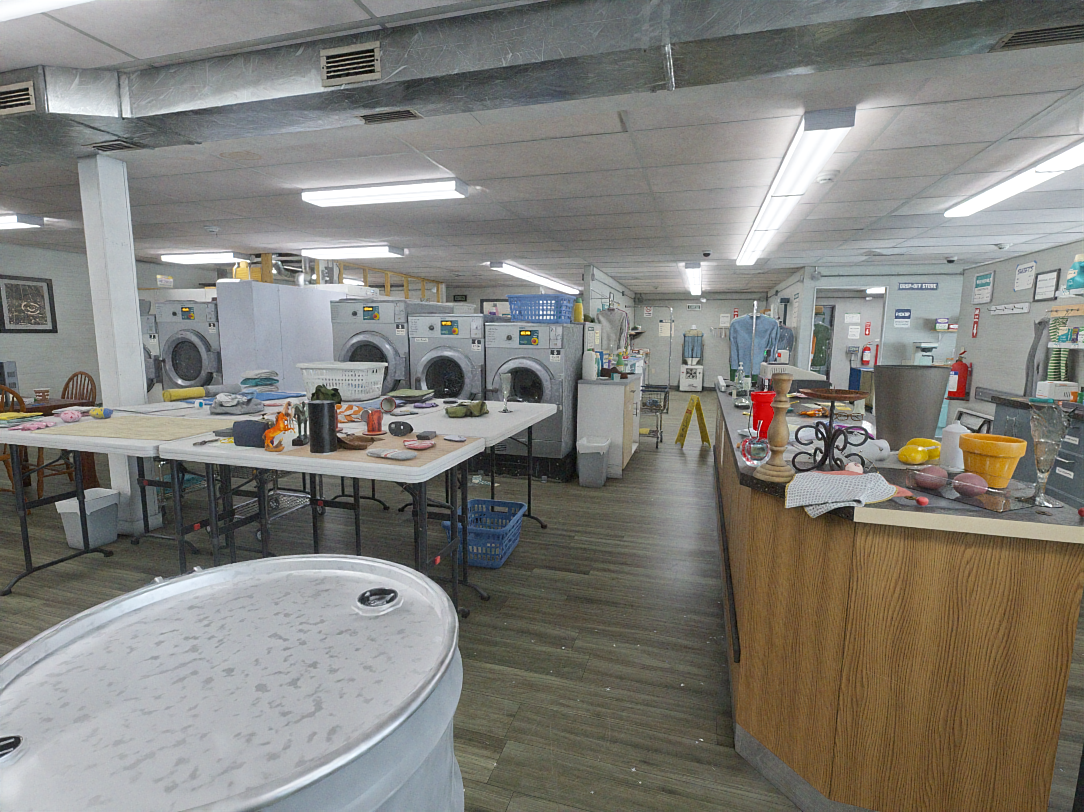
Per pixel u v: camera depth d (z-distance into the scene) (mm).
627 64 1965
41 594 2653
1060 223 4737
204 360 5610
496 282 10770
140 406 3211
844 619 1342
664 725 1809
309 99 2288
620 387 4807
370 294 7302
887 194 3840
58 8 2005
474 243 6136
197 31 2145
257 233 5661
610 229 5232
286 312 5860
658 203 4182
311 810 561
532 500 4239
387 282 8953
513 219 4814
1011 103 2338
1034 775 1264
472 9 1984
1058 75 2086
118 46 2271
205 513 3853
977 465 1446
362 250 6375
